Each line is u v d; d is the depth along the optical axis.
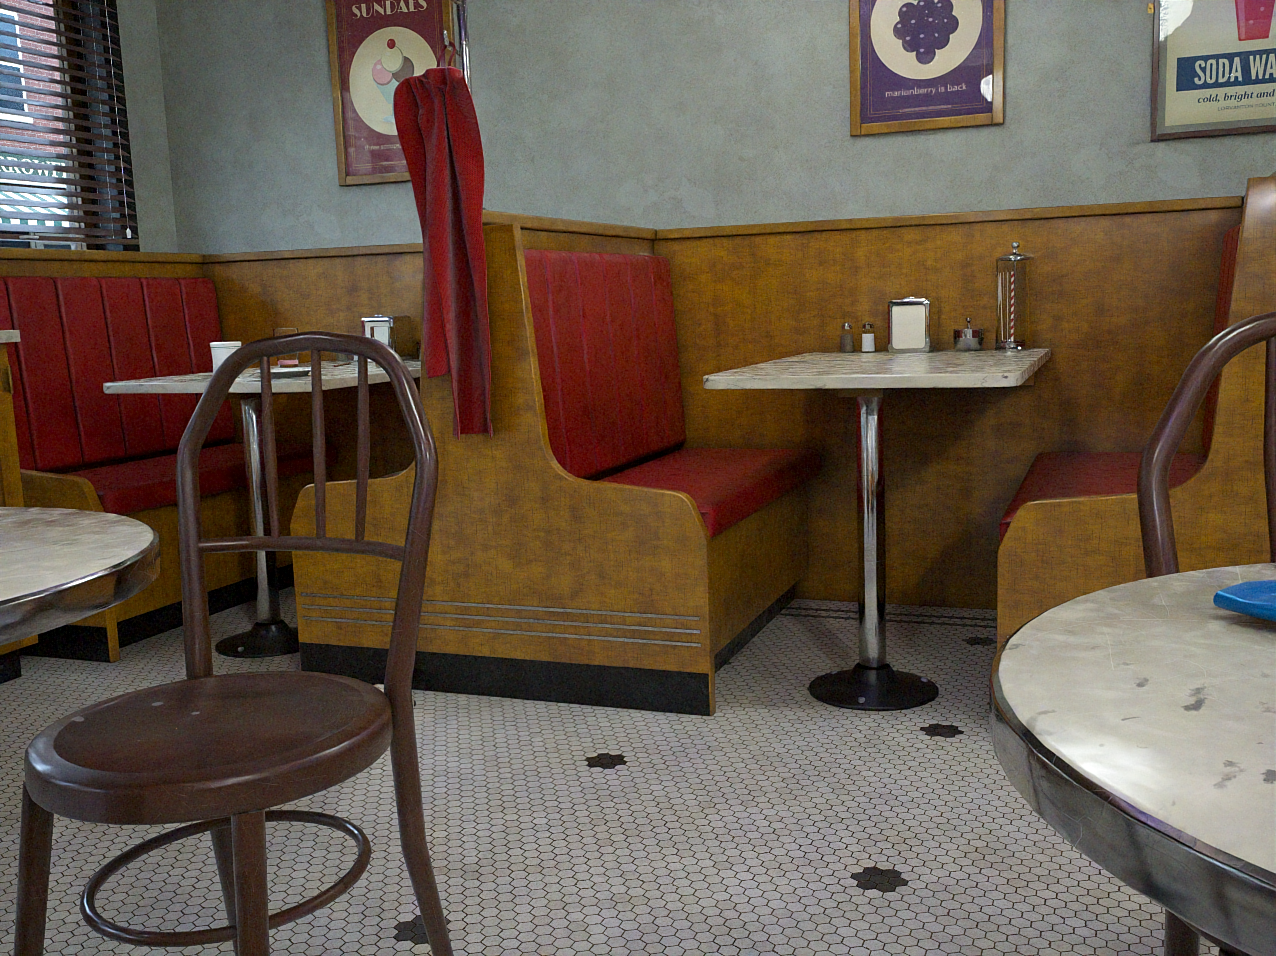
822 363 3.115
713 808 2.299
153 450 4.120
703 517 2.780
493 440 2.891
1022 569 2.507
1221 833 0.427
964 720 2.719
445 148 2.720
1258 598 0.676
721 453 3.708
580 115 3.887
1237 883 0.409
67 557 0.990
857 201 3.623
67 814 1.296
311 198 4.275
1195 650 0.637
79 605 0.912
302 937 1.884
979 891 1.951
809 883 1.996
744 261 3.749
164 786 1.271
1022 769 0.534
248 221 4.379
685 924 1.880
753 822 2.232
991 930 1.832
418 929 1.894
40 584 0.893
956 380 2.568
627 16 3.788
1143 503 1.227
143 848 1.561
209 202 4.426
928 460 3.640
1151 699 0.565
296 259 4.311
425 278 2.779
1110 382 3.433
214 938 1.336
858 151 3.602
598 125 3.870
